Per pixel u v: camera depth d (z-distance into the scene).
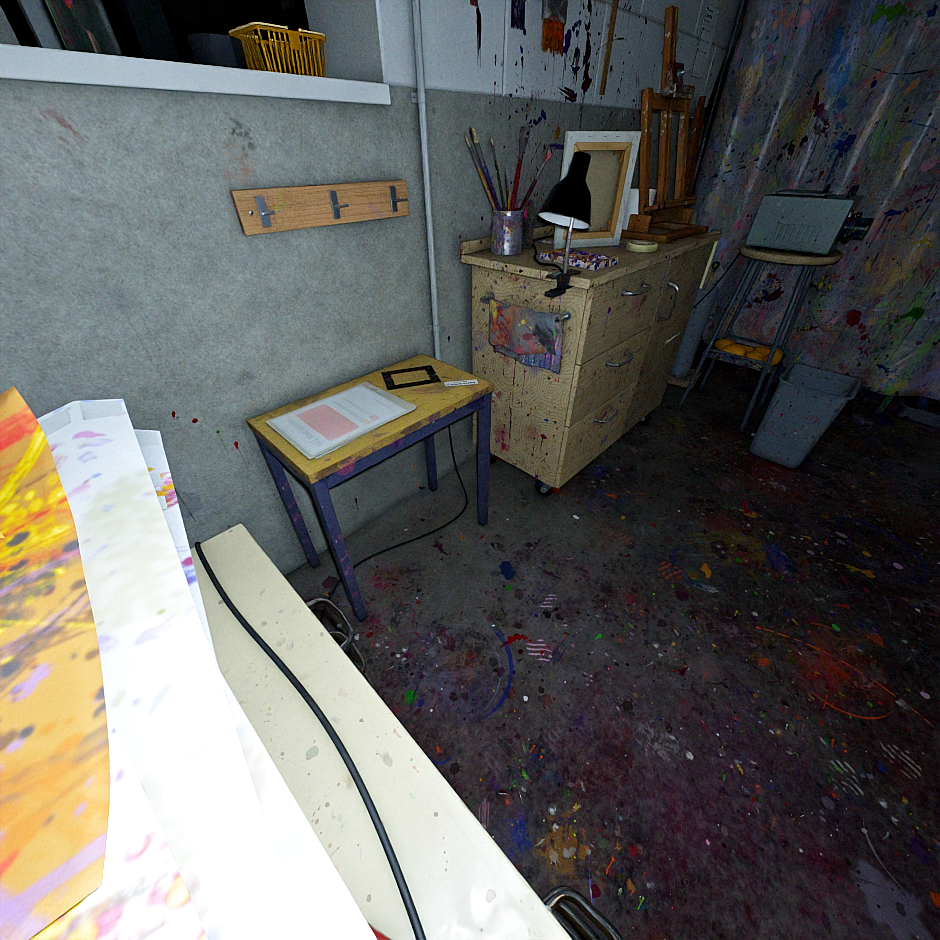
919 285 1.800
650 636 1.197
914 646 1.169
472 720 1.024
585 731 1.003
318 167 0.911
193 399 0.936
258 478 1.144
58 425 0.420
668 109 1.356
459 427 1.717
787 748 0.973
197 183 0.776
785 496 1.672
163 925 0.158
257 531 1.219
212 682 0.256
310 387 1.136
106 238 0.721
